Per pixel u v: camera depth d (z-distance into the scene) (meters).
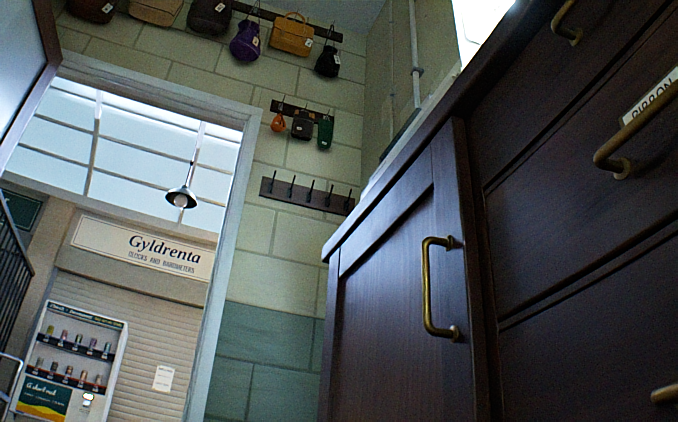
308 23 3.141
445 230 0.551
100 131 6.167
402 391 0.529
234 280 1.953
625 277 0.315
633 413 0.262
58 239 5.773
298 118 2.545
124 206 6.454
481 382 0.405
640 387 0.266
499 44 0.556
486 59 0.575
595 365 0.308
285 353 1.815
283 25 2.891
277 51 2.916
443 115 0.645
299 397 1.712
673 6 0.352
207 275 6.321
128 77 2.422
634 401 0.265
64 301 5.458
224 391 1.641
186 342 5.690
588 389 0.305
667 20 0.351
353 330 0.735
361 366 0.661
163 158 6.378
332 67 2.820
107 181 6.376
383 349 0.615
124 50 2.536
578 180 0.399
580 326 0.337
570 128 0.431
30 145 6.140
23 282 5.248
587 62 0.434
